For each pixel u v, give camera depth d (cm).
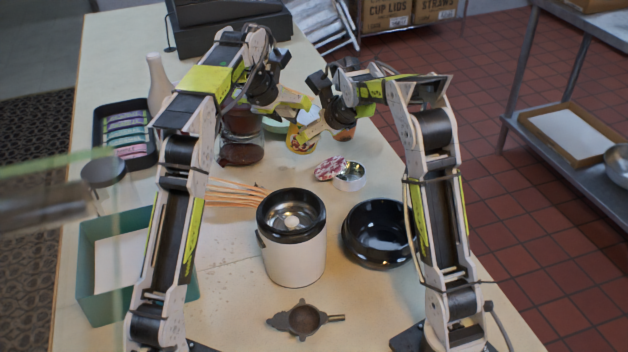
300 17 338.6
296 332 81.7
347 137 125.9
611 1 186.7
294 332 81.7
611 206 197.0
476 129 284.8
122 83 156.5
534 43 368.1
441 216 72.8
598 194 202.8
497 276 203.2
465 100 309.6
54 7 470.0
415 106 306.4
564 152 219.3
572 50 357.2
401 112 67.7
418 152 66.4
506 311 86.2
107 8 319.5
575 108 247.7
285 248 83.6
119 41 181.9
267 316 87.5
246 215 107.6
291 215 91.2
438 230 72.9
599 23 180.1
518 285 199.3
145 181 118.0
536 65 341.5
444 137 66.5
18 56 387.8
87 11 457.4
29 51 394.2
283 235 82.1
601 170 214.4
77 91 153.8
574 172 214.1
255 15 168.4
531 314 188.5
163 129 70.6
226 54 82.0
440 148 70.5
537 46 364.1
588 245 213.9
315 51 168.4
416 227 72.1
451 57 355.4
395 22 356.8
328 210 107.8
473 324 74.4
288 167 120.0
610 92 310.6
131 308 69.5
